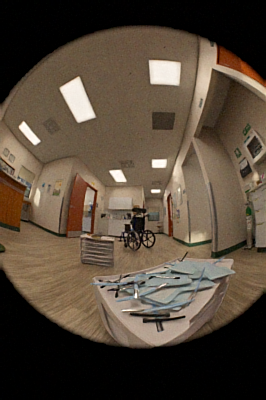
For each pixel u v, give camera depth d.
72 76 0.732
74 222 2.723
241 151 1.205
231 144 1.462
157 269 0.349
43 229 2.119
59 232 2.106
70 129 2.047
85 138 2.465
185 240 2.391
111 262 1.154
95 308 0.232
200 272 0.215
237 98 0.738
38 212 2.368
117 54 0.537
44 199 2.543
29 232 1.173
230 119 1.240
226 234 1.084
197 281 0.174
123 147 2.950
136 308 0.105
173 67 0.793
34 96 0.606
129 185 5.748
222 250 0.996
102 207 5.275
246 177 1.163
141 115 1.934
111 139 2.618
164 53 0.517
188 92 1.261
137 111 1.831
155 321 0.055
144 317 0.073
